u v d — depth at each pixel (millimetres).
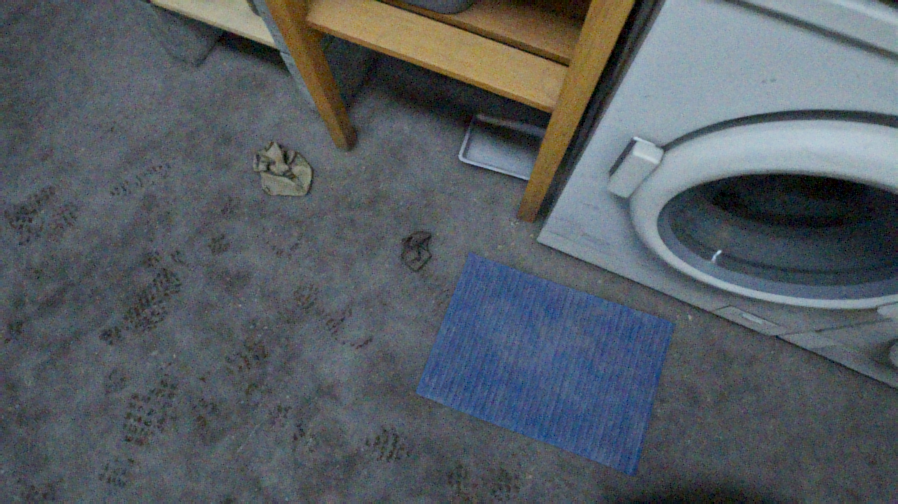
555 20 744
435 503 899
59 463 916
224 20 965
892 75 360
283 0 676
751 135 452
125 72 1192
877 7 320
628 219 762
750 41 386
